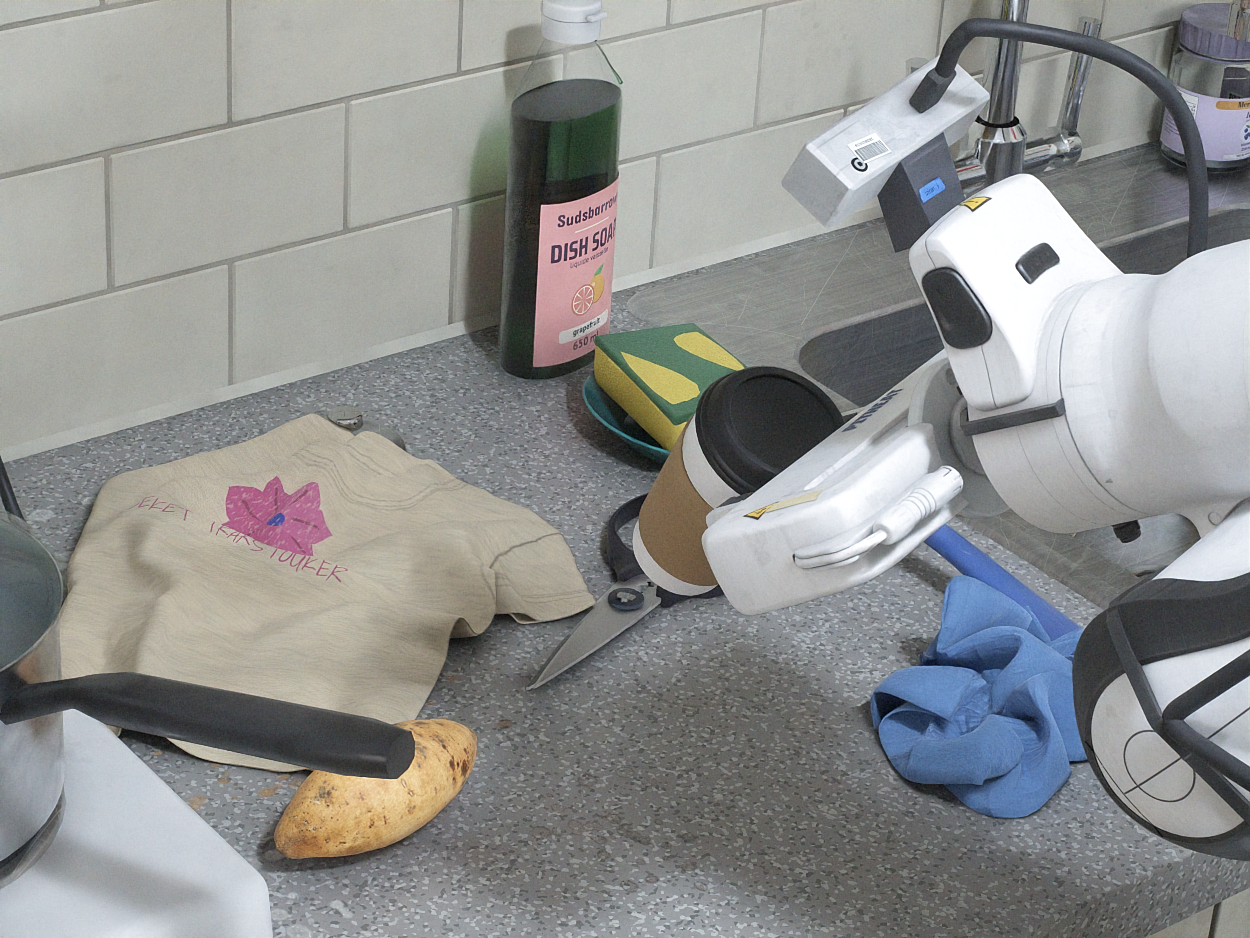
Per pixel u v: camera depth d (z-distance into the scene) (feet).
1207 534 3.508
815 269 6.392
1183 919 4.737
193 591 5.014
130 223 5.476
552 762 4.784
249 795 4.662
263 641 4.979
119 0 5.266
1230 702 3.246
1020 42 6.343
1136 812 3.382
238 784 4.686
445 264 5.973
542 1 5.633
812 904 4.504
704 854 4.597
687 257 6.373
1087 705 3.370
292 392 5.803
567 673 5.008
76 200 5.385
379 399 5.799
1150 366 3.473
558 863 4.556
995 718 4.757
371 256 5.850
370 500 5.428
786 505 3.721
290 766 4.718
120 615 5.012
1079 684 3.402
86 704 3.823
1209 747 3.196
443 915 4.432
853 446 3.859
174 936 4.007
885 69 6.499
